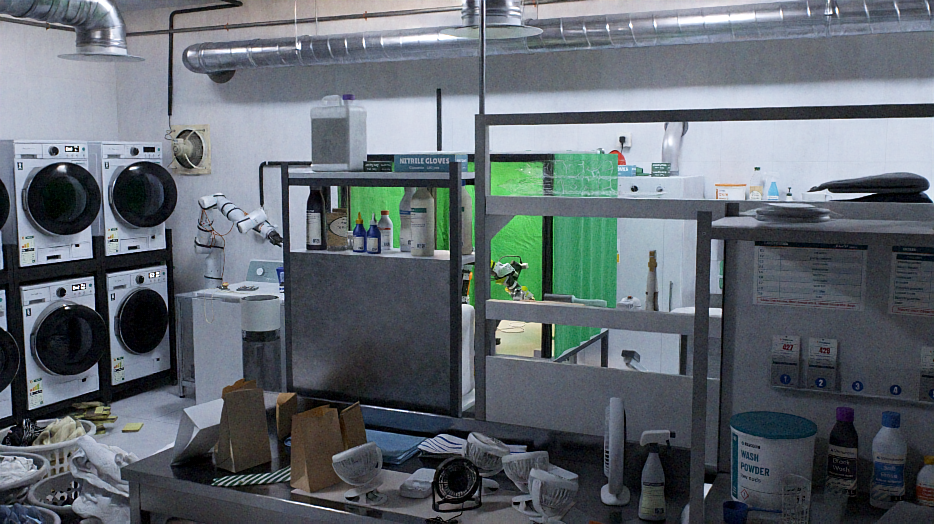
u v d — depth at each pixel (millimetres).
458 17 6080
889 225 2295
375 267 3261
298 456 2691
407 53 5801
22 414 5989
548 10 5804
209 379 6109
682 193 4939
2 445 4176
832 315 2551
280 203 6874
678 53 5479
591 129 5754
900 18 4557
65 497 4285
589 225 4571
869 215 2547
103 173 6523
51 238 6143
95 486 3139
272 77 6786
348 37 5969
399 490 2638
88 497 3138
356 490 2607
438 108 6181
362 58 5965
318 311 3389
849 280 2522
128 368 6825
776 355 2623
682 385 2828
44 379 6145
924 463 2425
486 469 2636
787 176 5275
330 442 2726
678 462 2785
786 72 5226
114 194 6555
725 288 2671
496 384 3108
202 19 7014
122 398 6898
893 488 2436
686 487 2697
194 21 7050
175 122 7238
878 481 2451
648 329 2856
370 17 6371
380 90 6397
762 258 2617
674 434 2435
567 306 2968
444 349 3173
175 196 6861
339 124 3350
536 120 2945
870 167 5080
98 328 6304
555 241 4147
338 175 3292
